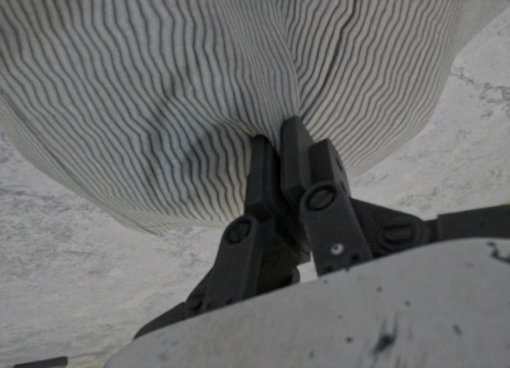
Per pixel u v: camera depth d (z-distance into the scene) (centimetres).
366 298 6.0
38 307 34.5
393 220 8.2
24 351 42.5
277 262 10.8
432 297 5.4
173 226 21.7
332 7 14.7
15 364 45.0
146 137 13.0
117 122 12.5
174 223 20.9
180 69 10.8
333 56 15.0
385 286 6.0
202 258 36.9
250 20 12.8
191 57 10.7
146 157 13.5
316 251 8.3
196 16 10.5
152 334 8.4
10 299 31.7
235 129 13.2
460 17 15.7
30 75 11.2
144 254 32.5
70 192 23.1
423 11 14.5
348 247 7.9
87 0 10.0
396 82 15.3
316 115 14.9
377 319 5.6
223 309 7.7
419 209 44.6
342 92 15.0
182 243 33.0
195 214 15.8
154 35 10.3
